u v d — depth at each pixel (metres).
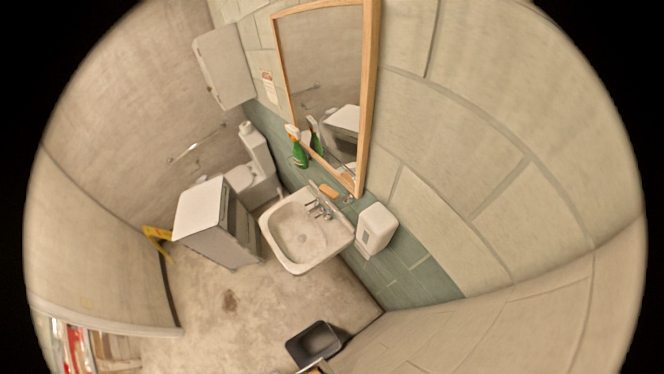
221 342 1.493
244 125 1.370
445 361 0.272
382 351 0.612
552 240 0.163
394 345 0.583
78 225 0.525
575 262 0.120
